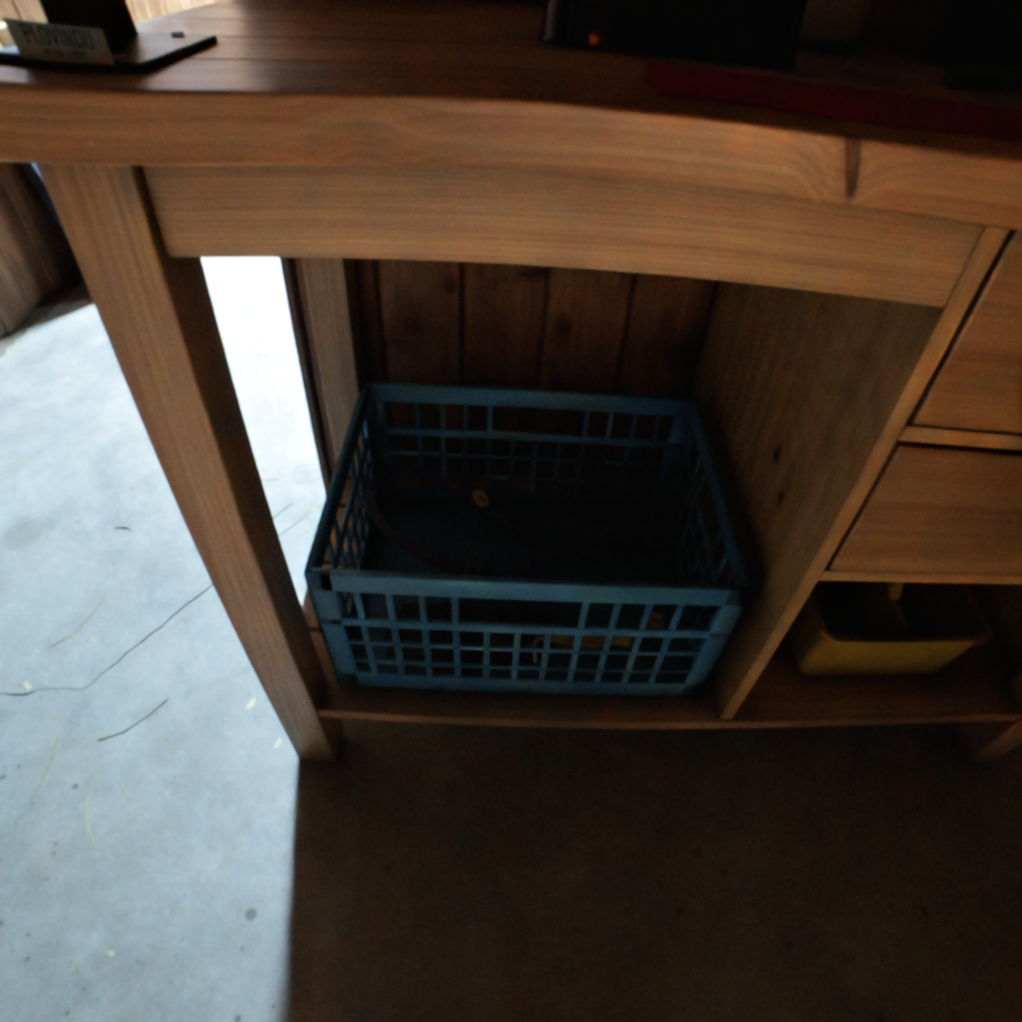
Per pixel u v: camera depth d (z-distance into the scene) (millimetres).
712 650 792
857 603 961
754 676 773
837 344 578
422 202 377
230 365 1640
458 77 334
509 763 955
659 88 345
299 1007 708
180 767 903
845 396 563
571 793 927
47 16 315
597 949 777
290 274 930
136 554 1180
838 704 875
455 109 304
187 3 2491
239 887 796
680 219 384
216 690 999
